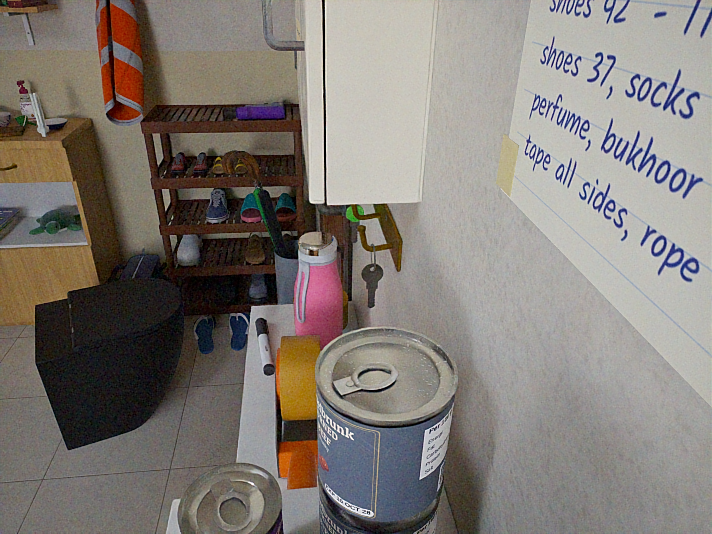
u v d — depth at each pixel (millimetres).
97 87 2248
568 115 199
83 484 1716
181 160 2276
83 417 1782
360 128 400
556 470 222
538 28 220
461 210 334
